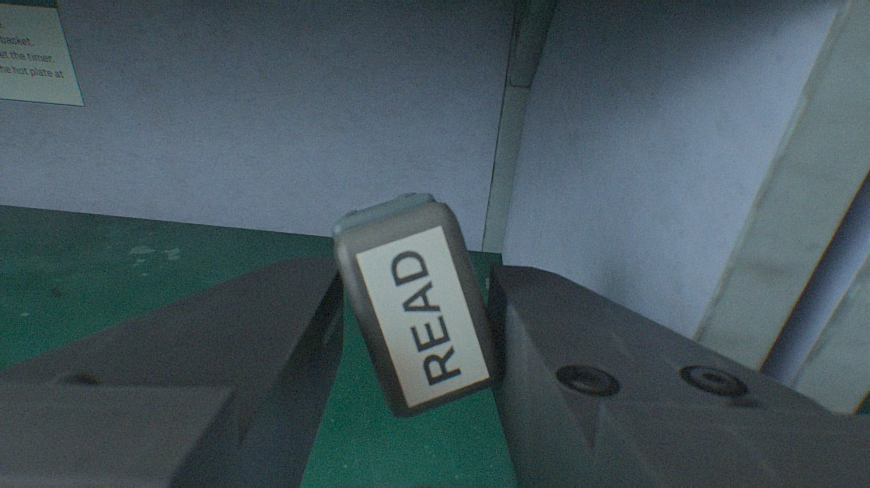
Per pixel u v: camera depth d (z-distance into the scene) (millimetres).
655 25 157
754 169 99
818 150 89
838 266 109
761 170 96
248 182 498
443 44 419
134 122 476
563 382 63
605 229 187
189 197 512
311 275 103
